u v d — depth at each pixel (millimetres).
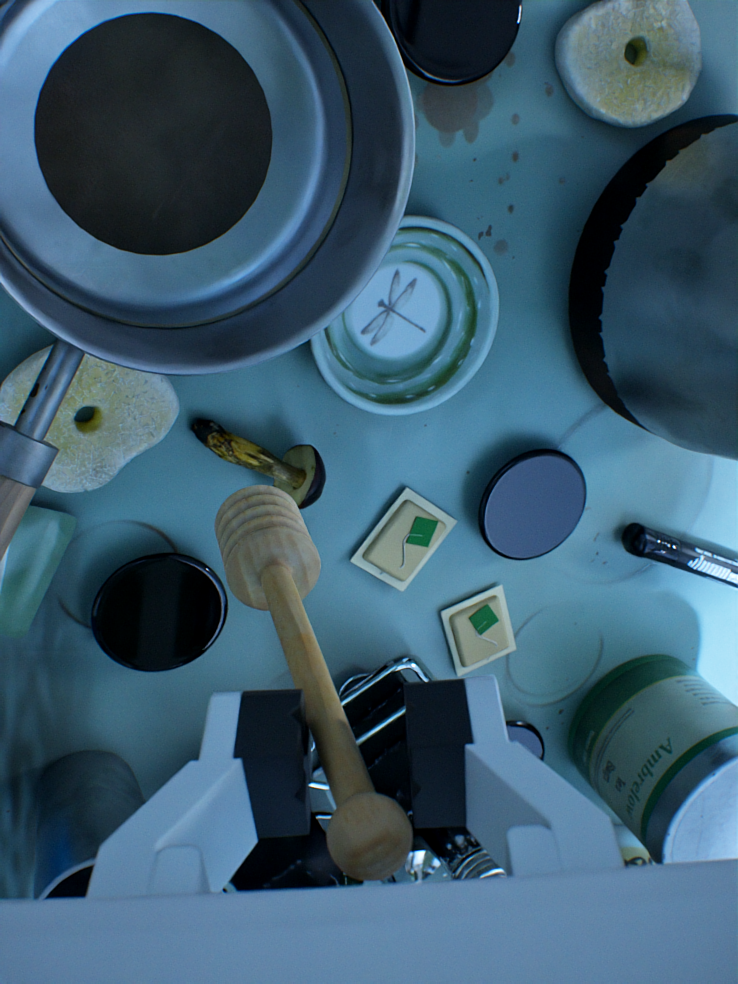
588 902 104
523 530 537
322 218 420
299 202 431
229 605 506
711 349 424
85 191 398
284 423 477
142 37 382
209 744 143
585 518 570
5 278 326
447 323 477
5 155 381
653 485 580
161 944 102
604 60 450
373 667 556
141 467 459
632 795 573
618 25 446
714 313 418
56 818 459
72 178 394
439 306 473
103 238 408
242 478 480
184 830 130
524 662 598
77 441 430
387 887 109
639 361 461
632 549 575
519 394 520
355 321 460
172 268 424
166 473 464
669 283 434
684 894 104
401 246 451
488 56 426
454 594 557
